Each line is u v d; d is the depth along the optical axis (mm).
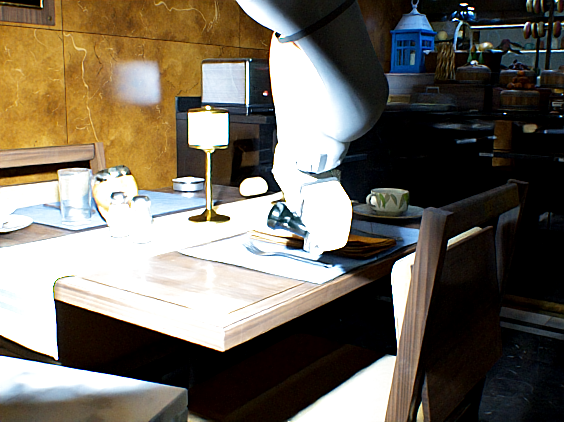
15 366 601
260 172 2413
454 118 3302
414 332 932
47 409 523
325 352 1428
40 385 564
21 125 2072
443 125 3340
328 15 716
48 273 1004
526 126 3105
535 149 3095
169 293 932
